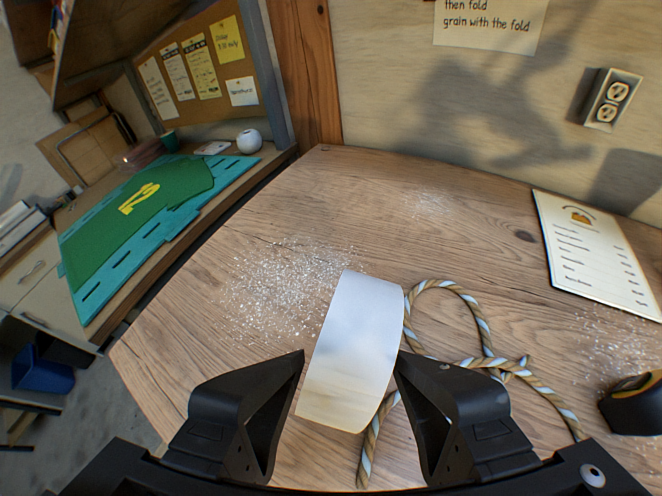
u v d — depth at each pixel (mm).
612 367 161
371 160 534
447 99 406
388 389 213
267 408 92
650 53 148
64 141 793
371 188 452
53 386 861
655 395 93
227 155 705
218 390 63
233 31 436
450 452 53
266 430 81
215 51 503
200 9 445
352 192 450
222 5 386
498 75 316
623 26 150
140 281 367
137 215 511
